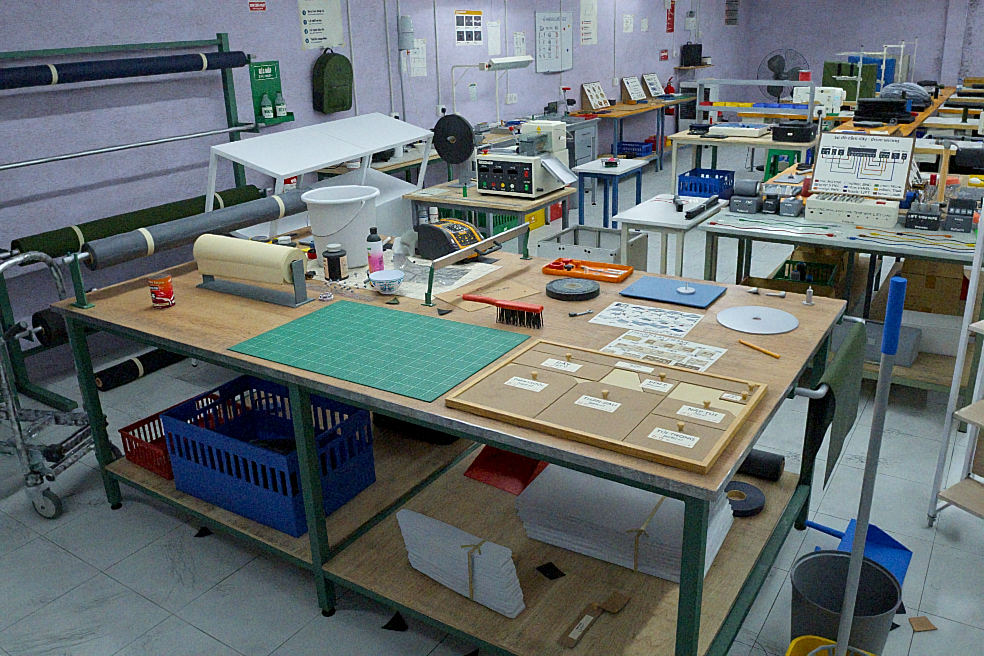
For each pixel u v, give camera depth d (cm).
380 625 244.8
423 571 236.4
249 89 521.1
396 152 589.6
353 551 247.9
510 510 266.7
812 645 199.1
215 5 488.3
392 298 274.0
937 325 369.0
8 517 304.9
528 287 279.6
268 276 267.5
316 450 231.8
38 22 400.7
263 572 270.7
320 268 311.2
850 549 259.4
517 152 450.7
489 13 731.3
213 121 501.8
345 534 256.5
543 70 825.4
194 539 289.6
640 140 1062.4
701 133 682.5
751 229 368.4
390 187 477.8
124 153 454.3
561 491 254.3
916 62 1261.1
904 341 356.5
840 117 820.7
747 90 1421.3
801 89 848.5
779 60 913.8
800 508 266.6
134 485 293.0
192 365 445.0
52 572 272.2
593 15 898.5
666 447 169.1
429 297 264.8
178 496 280.2
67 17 412.9
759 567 235.6
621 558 236.9
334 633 241.9
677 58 1126.7
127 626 246.1
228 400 323.8
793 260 479.3
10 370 384.8
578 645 206.7
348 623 246.0
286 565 274.1
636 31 999.8
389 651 234.2
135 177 462.7
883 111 767.1
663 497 249.0
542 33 812.2
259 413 309.4
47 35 405.8
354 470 274.9
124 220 424.1
